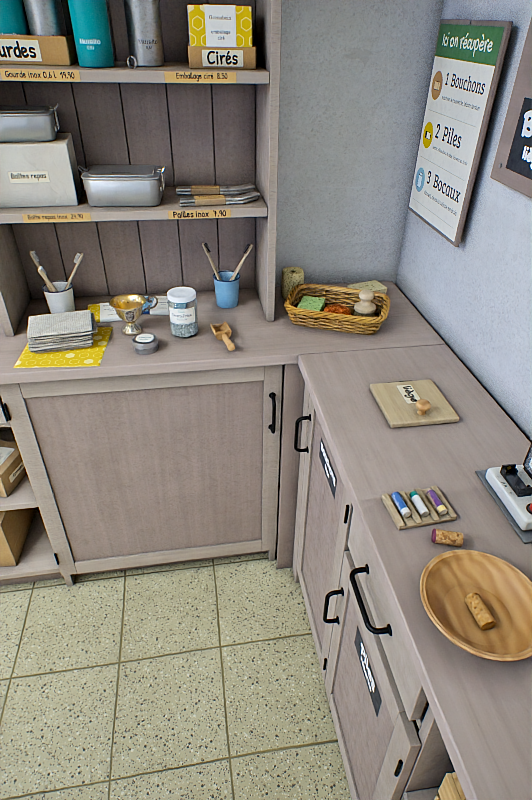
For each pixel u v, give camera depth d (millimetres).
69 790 1348
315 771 1385
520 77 1009
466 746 636
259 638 1669
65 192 1275
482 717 662
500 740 642
